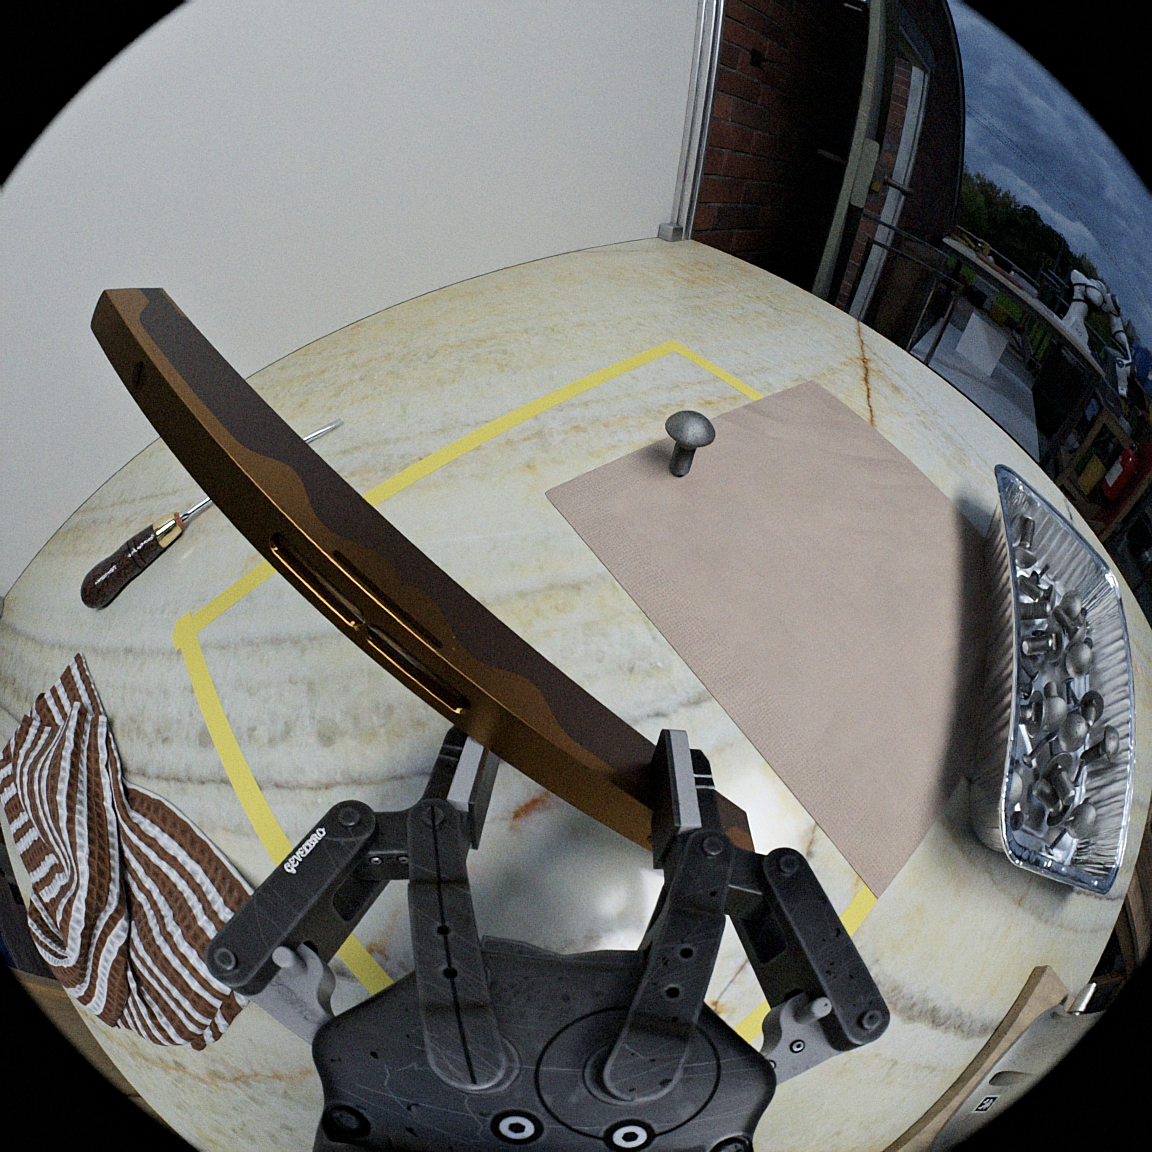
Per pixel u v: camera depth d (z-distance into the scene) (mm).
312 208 293
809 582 265
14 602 206
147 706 192
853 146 391
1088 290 818
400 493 288
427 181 350
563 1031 52
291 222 289
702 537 279
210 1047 77
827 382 400
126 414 279
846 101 674
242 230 258
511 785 197
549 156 407
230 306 305
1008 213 26012
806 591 261
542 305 442
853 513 300
